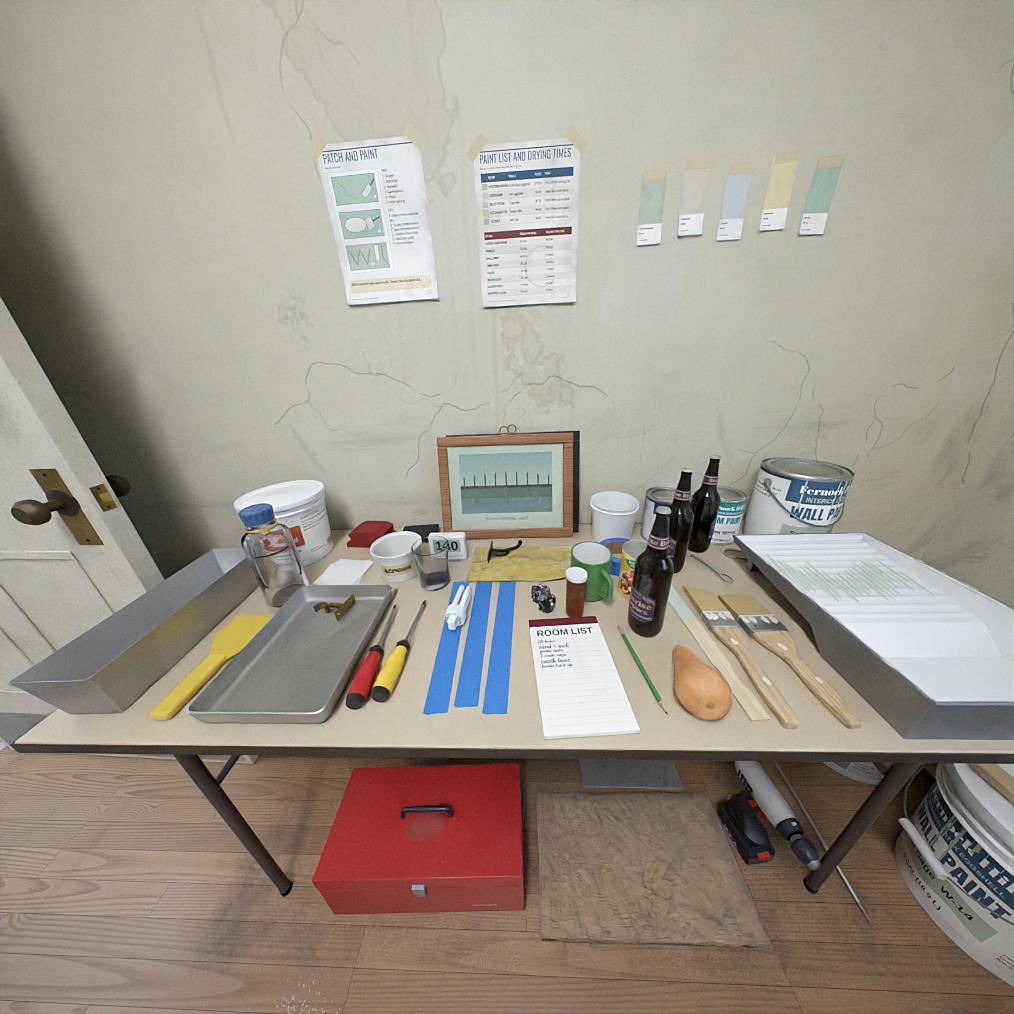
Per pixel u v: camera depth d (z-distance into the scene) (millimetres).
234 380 840
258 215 698
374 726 447
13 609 820
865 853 824
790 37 571
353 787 845
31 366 598
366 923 755
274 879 766
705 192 659
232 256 730
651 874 801
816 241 686
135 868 855
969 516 879
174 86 622
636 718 442
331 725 451
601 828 883
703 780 977
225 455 925
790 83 594
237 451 919
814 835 858
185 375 839
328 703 448
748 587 672
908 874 771
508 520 887
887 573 616
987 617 515
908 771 566
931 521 938
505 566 772
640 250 702
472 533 891
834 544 693
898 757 395
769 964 682
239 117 636
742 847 816
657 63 589
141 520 1023
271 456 922
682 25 570
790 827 704
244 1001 669
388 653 559
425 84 610
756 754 402
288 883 802
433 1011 649
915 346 759
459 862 710
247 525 610
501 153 645
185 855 874
